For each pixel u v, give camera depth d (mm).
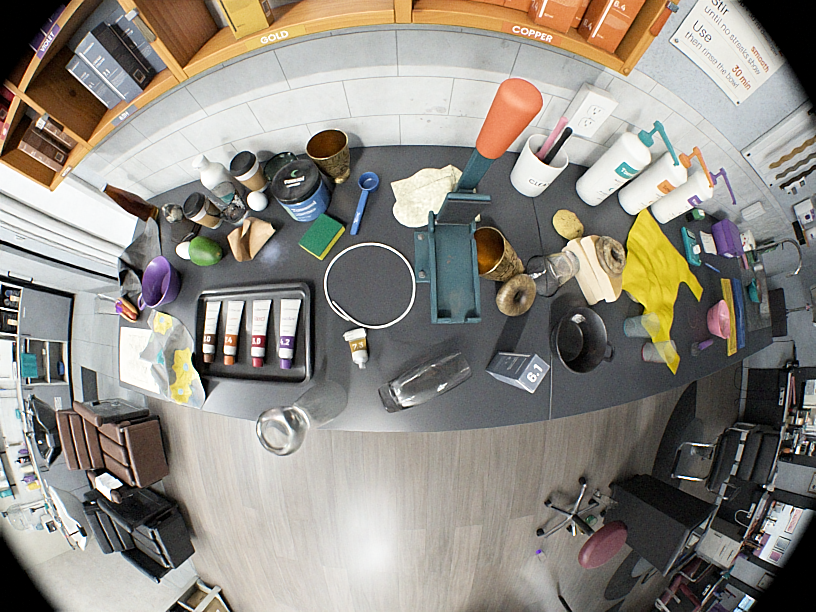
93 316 1465
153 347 483
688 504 587
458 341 479
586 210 512
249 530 1231
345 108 412
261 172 478
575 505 1143
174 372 456
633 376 459
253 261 508
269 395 471
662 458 1212
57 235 502
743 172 227
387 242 506
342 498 1279
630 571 1017
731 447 693
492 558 1188
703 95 144
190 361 479
